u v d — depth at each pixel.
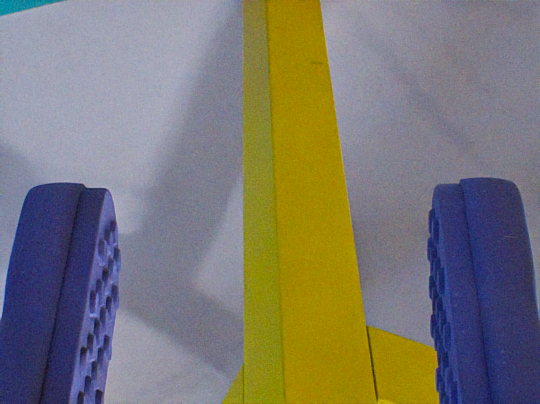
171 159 0.775
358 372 0.495
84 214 0.162
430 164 0.778
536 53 0.727
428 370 0.511
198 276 0.837
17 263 0.156
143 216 0.804
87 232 0.159
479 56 0.728
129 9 0.708
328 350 0.495
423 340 0.875
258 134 0.566
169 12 0.710
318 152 0.555
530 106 0.751
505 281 0.151
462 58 0.729
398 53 0.727
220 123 0.758
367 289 0.845
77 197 0.163
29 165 0.778
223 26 0.715
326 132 0.564
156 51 0.726
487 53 0.727
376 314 0.859
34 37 0.720
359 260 0.828
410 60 0.730
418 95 0.746
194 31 0.717
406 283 0.841
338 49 0.725
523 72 0.735
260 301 0.519
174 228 0.810
